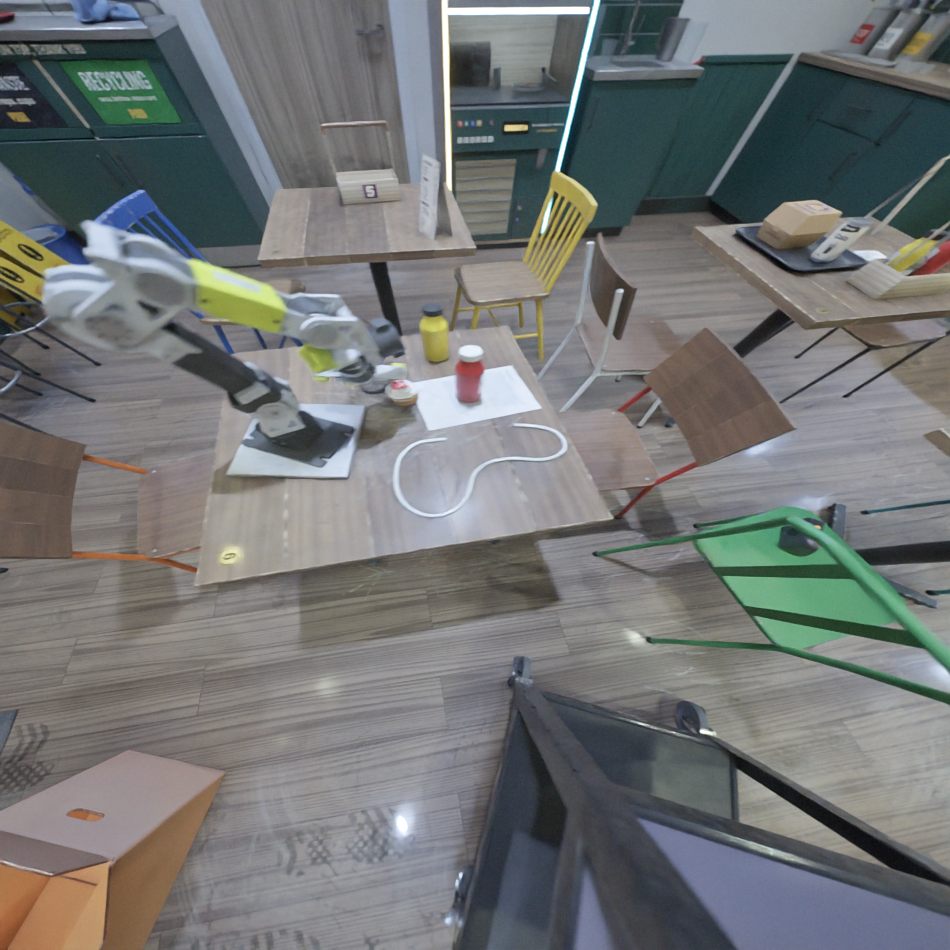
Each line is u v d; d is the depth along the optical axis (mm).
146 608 1136
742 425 680
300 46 1717
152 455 1471
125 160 1706
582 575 1201
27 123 1552
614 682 1028
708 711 991
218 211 1973
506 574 1202
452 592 1168
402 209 1174
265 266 1010
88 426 1557
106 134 1619
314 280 2232
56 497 691
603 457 959
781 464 1461
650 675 1039
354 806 879
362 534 532
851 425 1581
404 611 1134
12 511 615
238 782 902
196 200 1908
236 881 808
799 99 2043
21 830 643
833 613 738
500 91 1844
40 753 933
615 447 978
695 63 1917
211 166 1775
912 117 1637
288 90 1856
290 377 721
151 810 740
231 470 581
